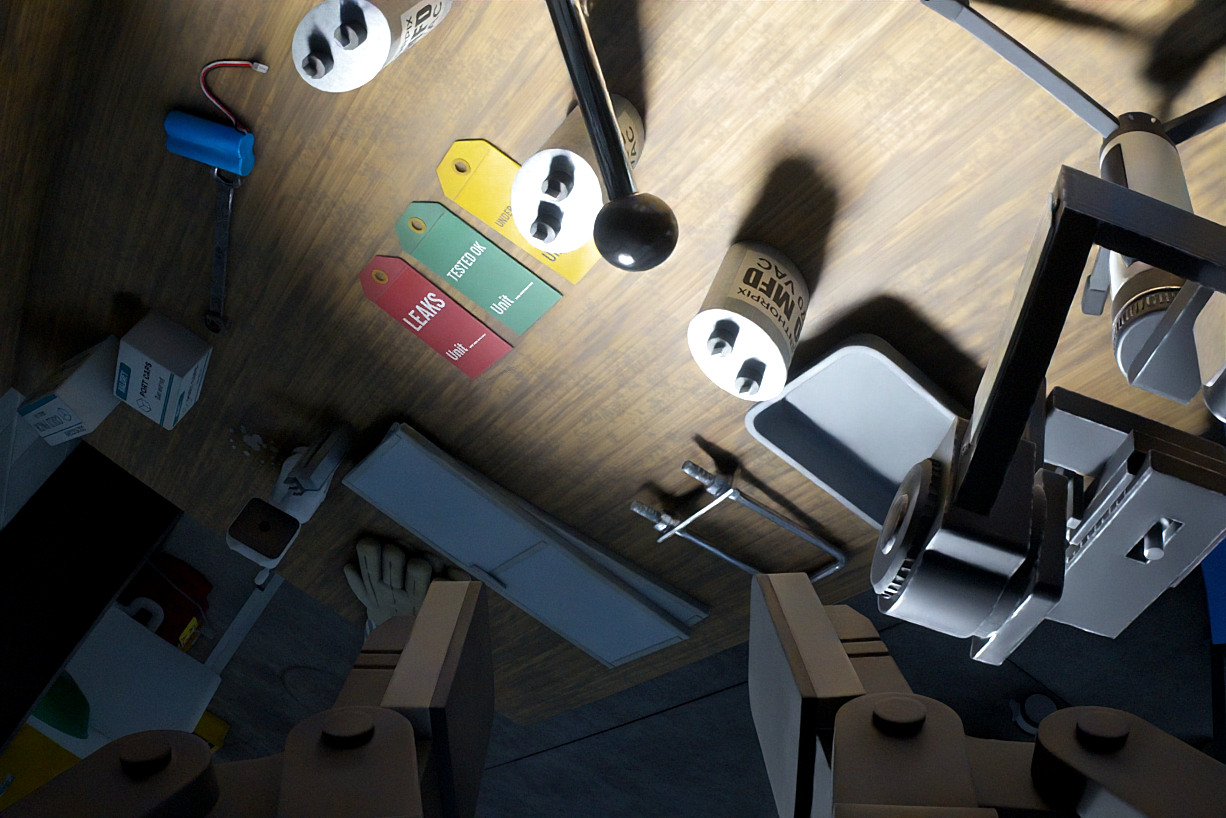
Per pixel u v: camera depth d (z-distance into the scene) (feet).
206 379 3.039
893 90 1.703
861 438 2.314
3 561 5.643
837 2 1.619
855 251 1.975
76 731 6.815
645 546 2.907
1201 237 0.776
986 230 1.839
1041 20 1.517
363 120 2.124
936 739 0.283
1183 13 1.416
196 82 2.185
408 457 2.849
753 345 1.884
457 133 2.075
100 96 2.309
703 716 9.718
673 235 1.195
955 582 0.821
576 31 1.145
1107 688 7.432
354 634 10.964
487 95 1.983
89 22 2.140
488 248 2.273
